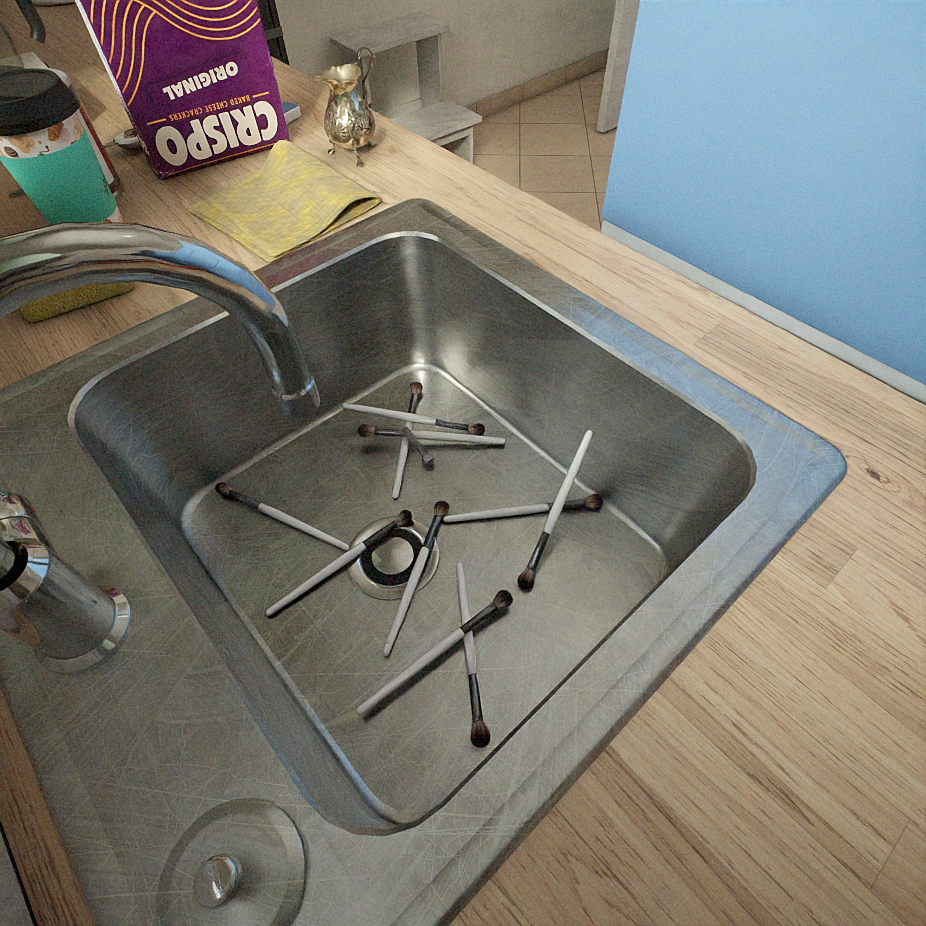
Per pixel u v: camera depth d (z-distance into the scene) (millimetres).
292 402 335
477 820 286
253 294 275
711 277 762
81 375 476
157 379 513
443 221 604
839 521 387
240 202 623
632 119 716
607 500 596
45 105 495
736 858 278
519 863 278
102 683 328
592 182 2409
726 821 287
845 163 574
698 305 522
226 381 562
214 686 326
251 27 608
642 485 545
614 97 2557
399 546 568
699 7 593
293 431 656
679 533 530
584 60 2997
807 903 267
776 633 343
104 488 408
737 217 685
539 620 525
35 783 301
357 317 627
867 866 275
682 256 770
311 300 576
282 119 689
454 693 488
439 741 466
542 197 2344
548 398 585
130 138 717
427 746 464
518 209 620
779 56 565
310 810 290
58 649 315
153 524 468
